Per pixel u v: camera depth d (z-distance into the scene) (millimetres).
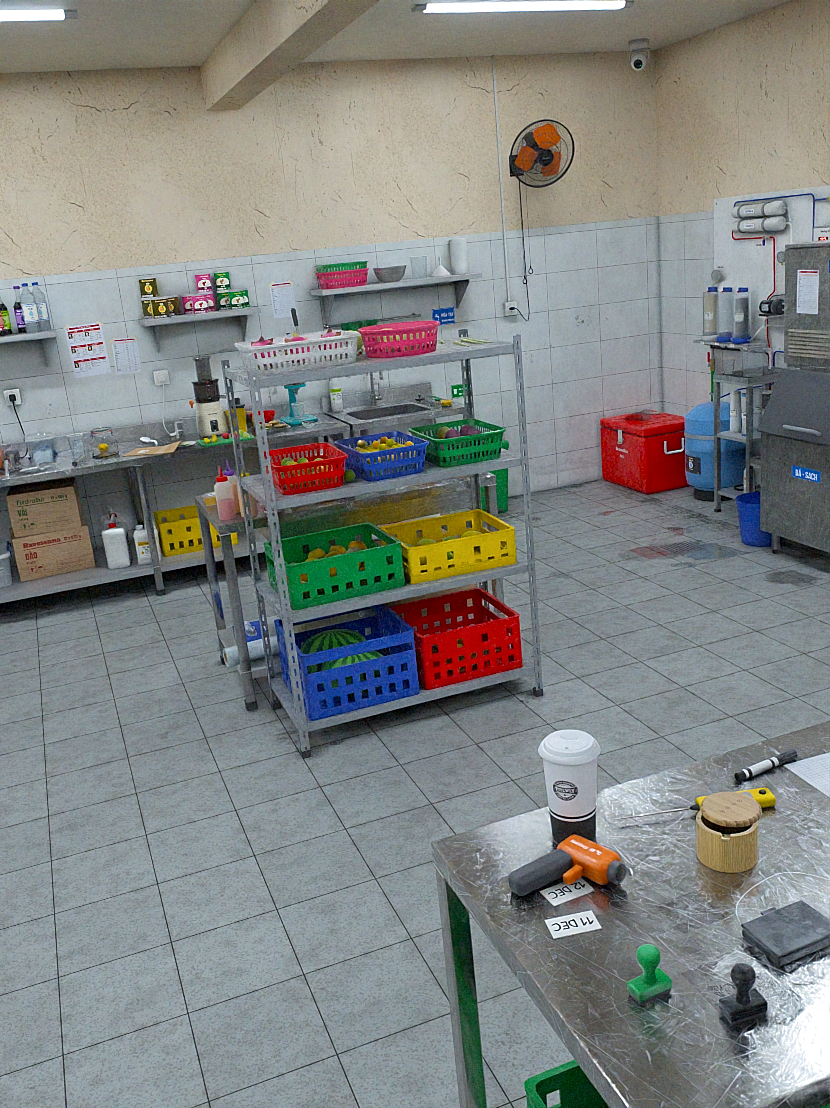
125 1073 2349
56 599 5858
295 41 4159
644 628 4615
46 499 5626
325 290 6058
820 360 4981
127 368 6010
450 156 6412
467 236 6575
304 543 3958
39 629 5384
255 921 2842
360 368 3456
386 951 2669
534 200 6687
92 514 6139
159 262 5937
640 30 5995
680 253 6884
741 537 5665
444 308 6635
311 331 6355
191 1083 2301
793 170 5773
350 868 3042
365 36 5399
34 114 5524
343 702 3757
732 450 6384
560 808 1570
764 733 3589
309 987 2566
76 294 5813
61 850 3288
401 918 2794
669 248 6988
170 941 2792
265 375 3422
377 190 6297
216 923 2849
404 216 6398
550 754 1548
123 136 5708
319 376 3411
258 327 6230
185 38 5026
